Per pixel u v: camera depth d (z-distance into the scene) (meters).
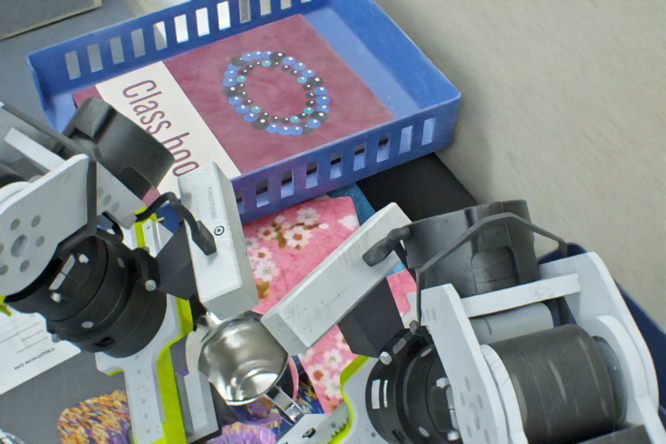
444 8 0.939
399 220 0.513
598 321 0.400
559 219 0.884
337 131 0.937
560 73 0.802
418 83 0.973
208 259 0.533
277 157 0.913
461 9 0.911
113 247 0.555
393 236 0.464
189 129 0.938
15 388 0.841
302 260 0.871
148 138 0.523
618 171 0.775
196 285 0.563
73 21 2.405
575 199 0.848
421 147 0.933
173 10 1.002
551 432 0.370
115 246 0.572
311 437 0.518
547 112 0.841
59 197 0.466
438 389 0.445
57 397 0.836
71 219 0.481
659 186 0.732
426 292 0.432
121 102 0.964
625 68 0.720
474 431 0.396
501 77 0.890
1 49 2.334
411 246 0.463
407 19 1.017
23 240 0.463
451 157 1.038
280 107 0.959
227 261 0.528
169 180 0.893
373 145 0.895
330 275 0.487
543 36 0.805
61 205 0.470
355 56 1.040
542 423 0.369
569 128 0.819
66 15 2.392
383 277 0.500
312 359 0.810
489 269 0.446
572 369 0.376
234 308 0.531
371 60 1.036
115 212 0.511
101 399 0.835
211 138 0.930
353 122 0.945
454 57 0.956
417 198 0.999
